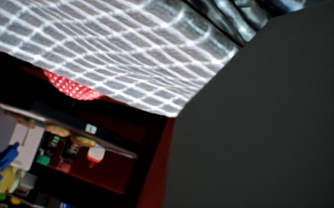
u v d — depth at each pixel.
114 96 0.332
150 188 1.016
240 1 0.216
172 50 0.227
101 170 3.595
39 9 0.262
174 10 0.201
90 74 0.314
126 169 3.486
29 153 3.031
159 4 0.198
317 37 0.052
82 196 3.670
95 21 0.235
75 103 2.595
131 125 3.576
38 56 0.306
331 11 0.059
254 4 0.217
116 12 0.215
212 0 0.211
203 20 0.205
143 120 3.607
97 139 2.364
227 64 0.056
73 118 2.255
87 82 0.323
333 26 0.053
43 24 0.278
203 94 0.050
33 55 0.306
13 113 2.409
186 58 0.228
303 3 0.228
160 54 0.237
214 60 0.217
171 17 0.203
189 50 0.218
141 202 1.021
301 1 0.227
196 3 0.209
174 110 0.336
